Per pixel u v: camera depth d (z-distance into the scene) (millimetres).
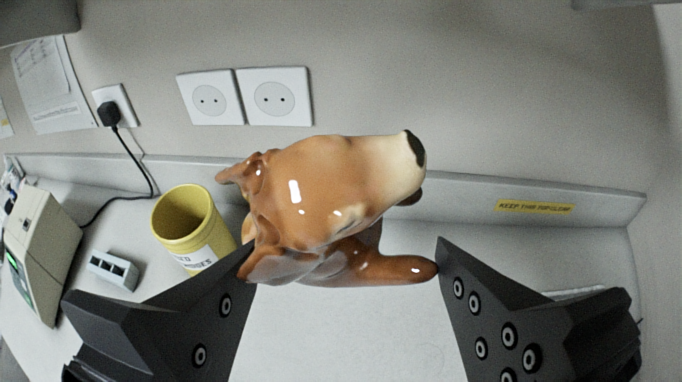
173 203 407
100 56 322
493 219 466
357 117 377
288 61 328
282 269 91
